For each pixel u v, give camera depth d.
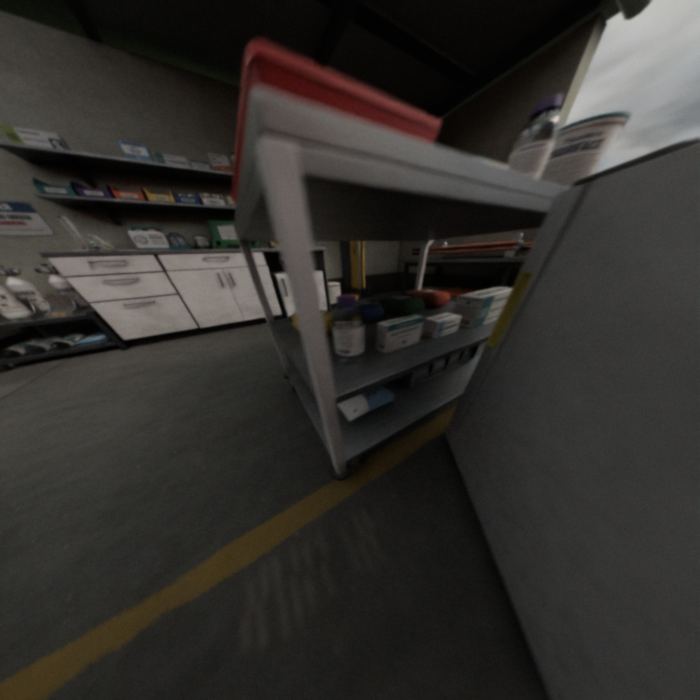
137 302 1.352
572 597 0.233
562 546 0.247
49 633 0.329
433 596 0.347
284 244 0.156
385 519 0.451
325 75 0.157
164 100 1.362
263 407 0.817
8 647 0.318
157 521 0.467
